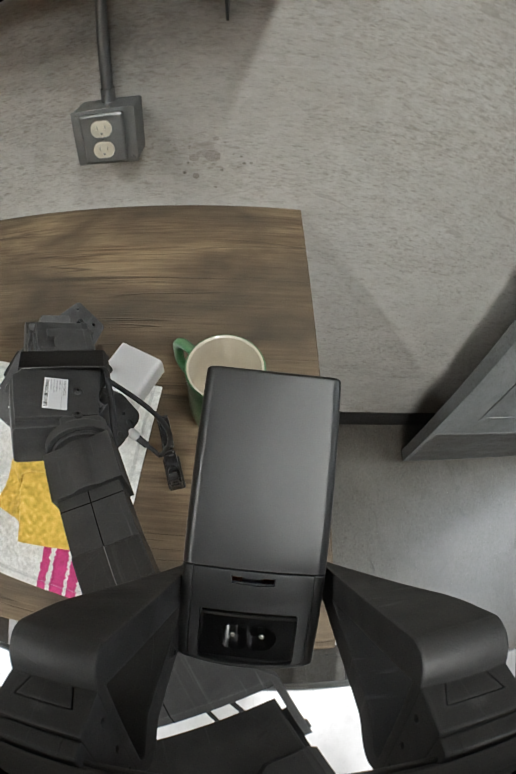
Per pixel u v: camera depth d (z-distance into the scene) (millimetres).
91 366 260
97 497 207
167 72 471
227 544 110
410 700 56
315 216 733
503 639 56
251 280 606
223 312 571
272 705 140
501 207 667
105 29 373
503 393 1010
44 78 439
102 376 286
